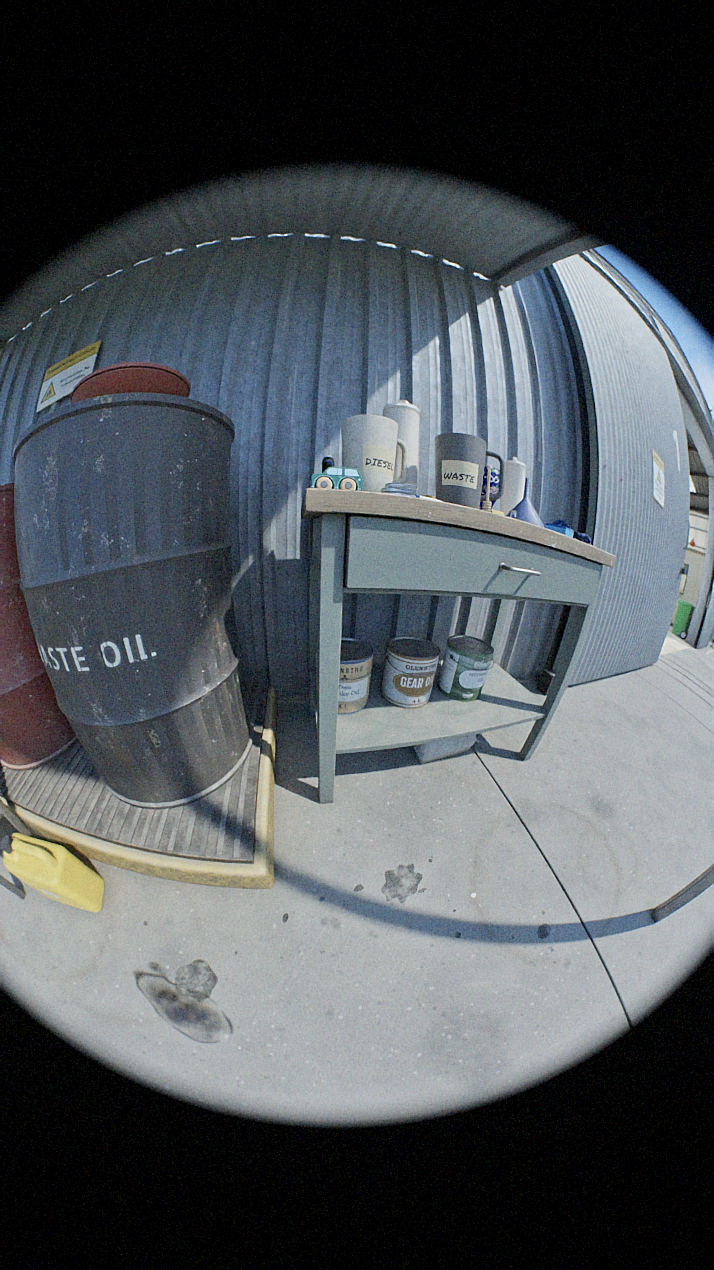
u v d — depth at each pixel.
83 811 0.438
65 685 0.358
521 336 0.610
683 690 1.221
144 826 0.472
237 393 0.718
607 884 0.337
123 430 0.250
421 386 0.787
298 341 0.641
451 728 0.779
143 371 0.269
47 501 0.226
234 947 0.341
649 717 1.015
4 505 0.286
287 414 0.795
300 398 0.771
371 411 0.806
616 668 1.477
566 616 1.398
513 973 0.224
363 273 0.447
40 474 0.200
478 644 0.917
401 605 1.167
